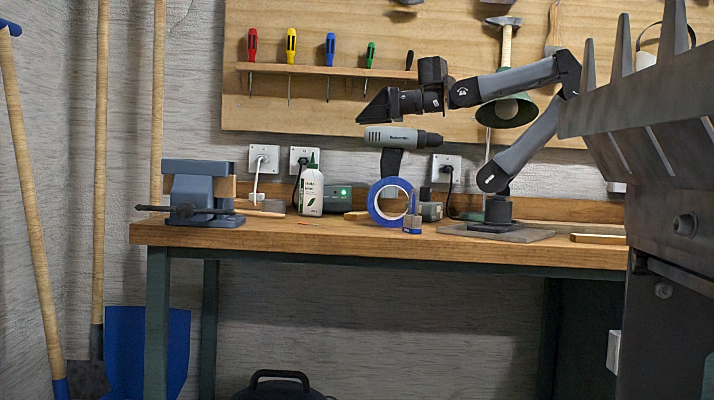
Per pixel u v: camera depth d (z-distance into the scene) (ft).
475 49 5.815
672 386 1.862
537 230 4.600
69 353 6.174
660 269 1.720
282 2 5.771
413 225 4.264
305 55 5.812
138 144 6.014
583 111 1.541
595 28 5.804
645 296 1.850
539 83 4.306
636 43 5.719
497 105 5.073
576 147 5.896
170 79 5.965
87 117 5.985
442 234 4.361
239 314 6.157
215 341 5.976
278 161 5.926
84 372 5.895
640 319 1.856
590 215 5.997
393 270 6.113
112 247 6.086
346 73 5.627
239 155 6.016
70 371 5.894
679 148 1.201
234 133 6.008
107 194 6.045
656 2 5.787
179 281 6.120
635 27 5.805
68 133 5.975
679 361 1.854
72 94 5.962
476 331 6.169
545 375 5.965
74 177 6.027
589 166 6.048
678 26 1.008
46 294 4.845
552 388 5.977
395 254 4.038
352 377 6.205
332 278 6.120
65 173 5.986
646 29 5.807
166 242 4.025
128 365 5.898
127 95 5.975
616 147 1.576
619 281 4.647
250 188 5.959
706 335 1.840
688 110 0.937
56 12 5.680
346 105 5.853
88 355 6.178
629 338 1.864
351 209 5.981
